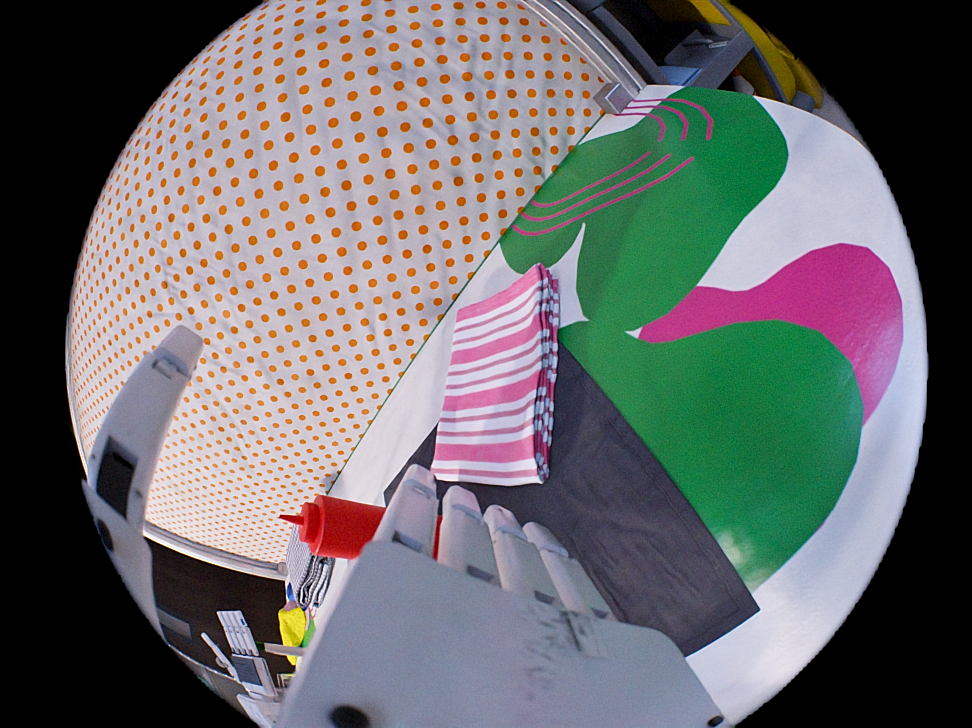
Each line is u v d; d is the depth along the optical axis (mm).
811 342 163
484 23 301
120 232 251
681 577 177
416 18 272
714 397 210
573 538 250
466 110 380
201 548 694
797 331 173
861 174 119
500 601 56
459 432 390
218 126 263
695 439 211
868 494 98
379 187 409
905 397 88
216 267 377
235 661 287
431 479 134
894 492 75
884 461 94
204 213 326
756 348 195
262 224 375
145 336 367
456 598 51
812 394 154
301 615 644
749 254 215
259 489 649
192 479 563
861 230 131
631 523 222
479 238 502
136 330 352
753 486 168
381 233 448
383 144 375
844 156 134
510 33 319
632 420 255
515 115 402
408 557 55
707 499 188
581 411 294
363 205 416
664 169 309
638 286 293
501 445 336
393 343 560
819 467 136
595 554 232
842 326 144
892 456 89
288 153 335
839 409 136
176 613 733
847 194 140
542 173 467
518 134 421
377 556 51
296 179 360
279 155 331
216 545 722
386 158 388
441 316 561
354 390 588
